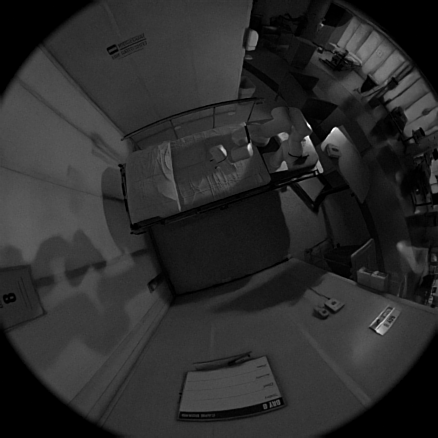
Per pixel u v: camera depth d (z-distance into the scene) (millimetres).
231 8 398
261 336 711
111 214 1121
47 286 316
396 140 2257
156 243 1865
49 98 334
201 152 1217
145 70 905
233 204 1929
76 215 692
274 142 1243
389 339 175
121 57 625
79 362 224
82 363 235
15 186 220
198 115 1959
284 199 1948
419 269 1842
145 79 1017
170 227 1888
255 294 1312
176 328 1031
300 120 615
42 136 378
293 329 659
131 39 489
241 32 699
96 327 491
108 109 1146
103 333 511
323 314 627
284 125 616
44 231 403
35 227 344
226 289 1655
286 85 1574
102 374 283
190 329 988
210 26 597
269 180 1225
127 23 307
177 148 1218
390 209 1993
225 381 407
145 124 1719
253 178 1201
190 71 1126
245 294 1384
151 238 1804
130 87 1027
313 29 1566
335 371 237
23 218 270
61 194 576
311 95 1610
